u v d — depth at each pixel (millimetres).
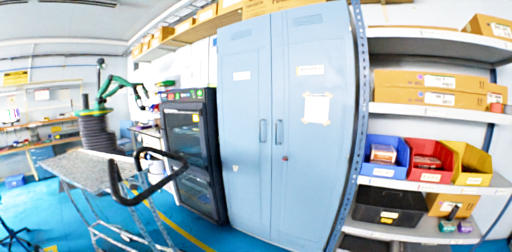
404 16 731
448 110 443
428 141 743
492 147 548
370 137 932
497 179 354
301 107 788
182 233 1168
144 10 1870
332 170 759
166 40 1586
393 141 861
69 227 830
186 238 1112
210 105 1057
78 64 2203
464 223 441
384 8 780
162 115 1305
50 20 1068
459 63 596
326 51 672
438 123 779
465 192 408
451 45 469
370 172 662
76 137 1959
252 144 980
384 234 628
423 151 765
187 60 1878
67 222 880
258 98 901
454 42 428
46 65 1638
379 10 806
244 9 894
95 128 1477
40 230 586
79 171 553
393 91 579
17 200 735
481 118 360
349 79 650
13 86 1040
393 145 864
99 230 954
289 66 778
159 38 1706
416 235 543
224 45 958
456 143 643
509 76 390
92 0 1124
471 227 387
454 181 461
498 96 380
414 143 792
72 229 824
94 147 1498
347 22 590
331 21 624
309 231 882
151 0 1638
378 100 619
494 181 353
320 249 860
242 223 1187
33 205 841
